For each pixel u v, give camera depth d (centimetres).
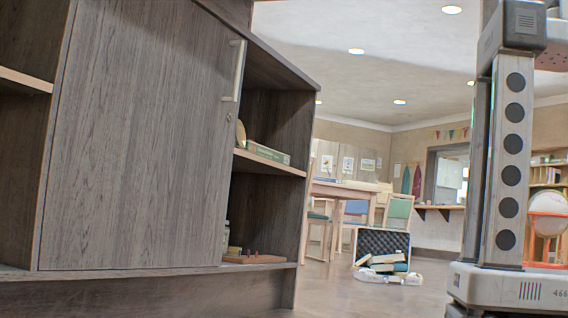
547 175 756.3
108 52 118.9
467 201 203.6
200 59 153.3
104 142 120.4
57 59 105.9
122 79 124.2
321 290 311.3
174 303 158.7
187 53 147.3
